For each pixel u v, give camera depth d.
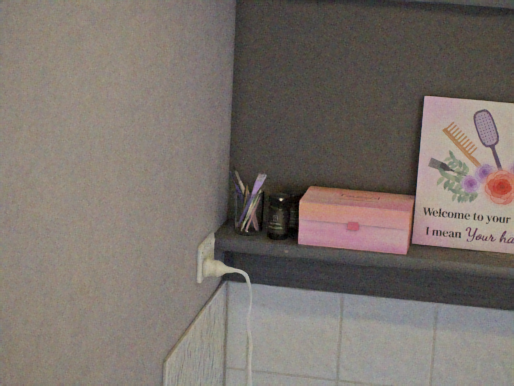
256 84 2.923
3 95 1.642
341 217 2.811
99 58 2.001
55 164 1.854
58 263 1.905
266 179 2.970
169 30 2.376
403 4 2.823
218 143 2.849
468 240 2.854
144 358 2.417
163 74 2.365
